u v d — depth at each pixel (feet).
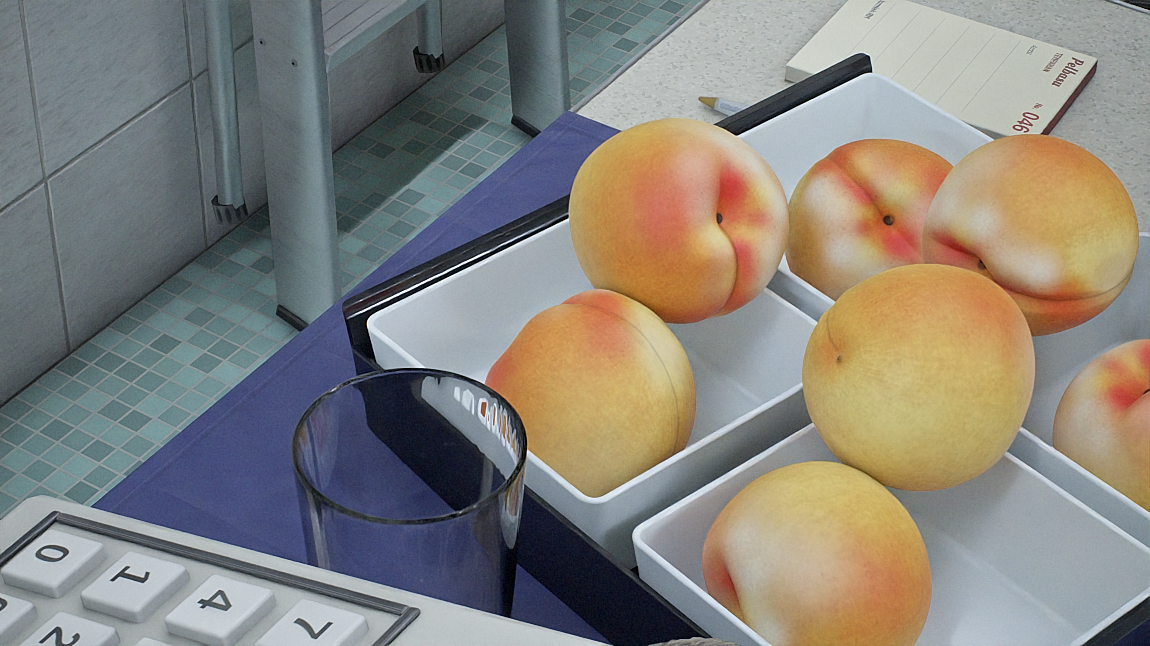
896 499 2.355
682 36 3.387
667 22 9.036
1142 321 2.820
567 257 2.789
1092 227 2.492
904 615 2.278
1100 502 2.449
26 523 1.942
